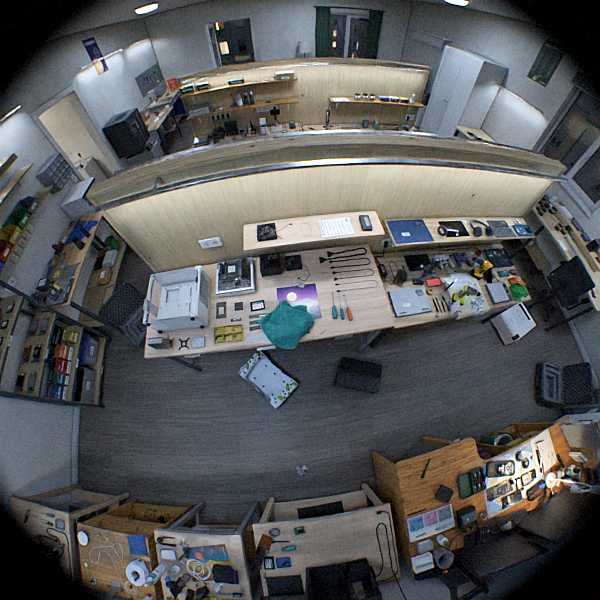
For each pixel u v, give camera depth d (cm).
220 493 172.6
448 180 130.0
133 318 238.9
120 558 89.5
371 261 176.0
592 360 193.2
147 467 179.7
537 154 124.7
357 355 231.1
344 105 274.8
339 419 203.9
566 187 203.0
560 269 192.8
